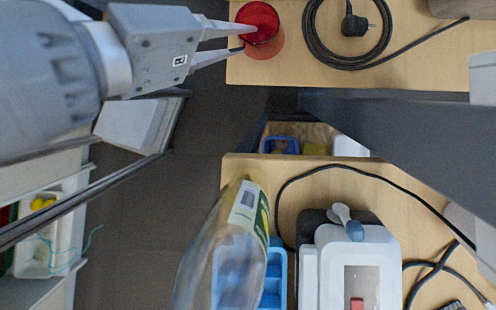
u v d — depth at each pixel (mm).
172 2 1304
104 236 1192
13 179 837
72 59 114
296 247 313
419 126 227
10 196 829
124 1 1305
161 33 155
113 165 1224
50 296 992
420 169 223
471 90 175
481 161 158
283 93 1256
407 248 338
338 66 356
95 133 993
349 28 330
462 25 367
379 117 316
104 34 140
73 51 113
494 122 149
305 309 261
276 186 346
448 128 189
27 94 97
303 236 292
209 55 259
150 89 204
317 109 797
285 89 1258
